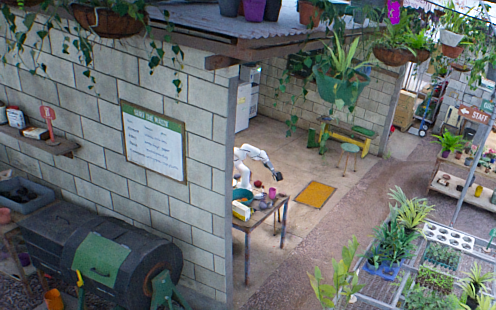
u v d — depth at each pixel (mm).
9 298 2625
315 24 2645
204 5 2675
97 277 2198
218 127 2345
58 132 2540
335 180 5983
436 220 5999
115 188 2721
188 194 2641
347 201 5619
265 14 2504
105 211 2858
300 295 3882
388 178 6621
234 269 3831
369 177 6423
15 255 2487
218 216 2697
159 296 2490
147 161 2538
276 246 4337
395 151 7638
